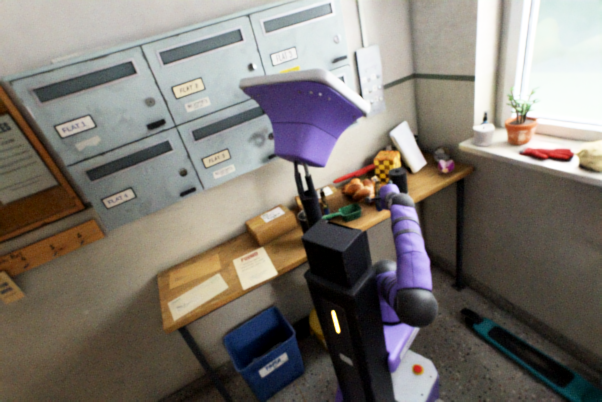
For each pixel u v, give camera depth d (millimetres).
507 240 1502
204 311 1152
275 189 1504
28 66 981
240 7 1161
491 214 1523
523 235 1413
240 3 1156
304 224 1263
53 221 1164
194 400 1720
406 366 1338
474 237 1687
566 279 1320
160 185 1031
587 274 1235
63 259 1226
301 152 848
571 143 1177
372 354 971
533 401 1338
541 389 1367
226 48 962
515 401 1353
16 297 1168
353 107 813
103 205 981
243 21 954
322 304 937
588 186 1103
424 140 1721
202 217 1403
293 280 1761
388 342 1099
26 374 1333
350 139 1576
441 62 1417
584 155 1009
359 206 1376
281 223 1384
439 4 1310
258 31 982
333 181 1564
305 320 1903
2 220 1089
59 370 1386
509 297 1642
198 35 919
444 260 2001
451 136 1543
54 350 1344
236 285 1211
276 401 1604
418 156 1570
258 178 1446
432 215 1927
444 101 1493
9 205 1081
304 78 731
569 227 1219
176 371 1656
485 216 1561
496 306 1735
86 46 1020
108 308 1375
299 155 850
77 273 1267
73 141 887
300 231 1404
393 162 1449
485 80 1328
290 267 1244
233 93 1020
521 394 1369
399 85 1579
